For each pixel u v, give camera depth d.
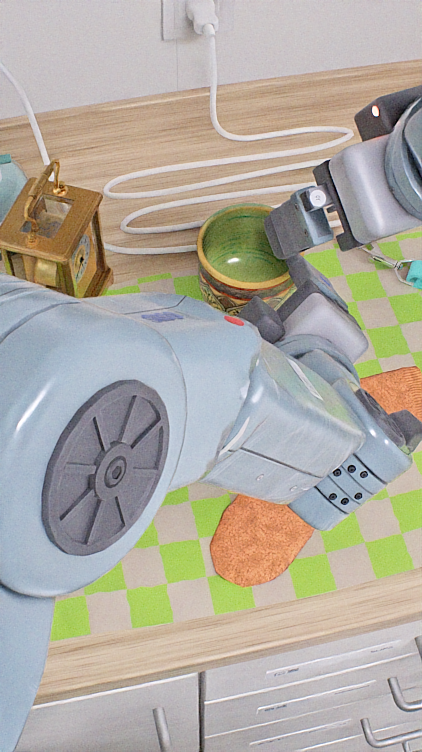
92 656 0.710
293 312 0.664
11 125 0.945
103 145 0.998
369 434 0.531
